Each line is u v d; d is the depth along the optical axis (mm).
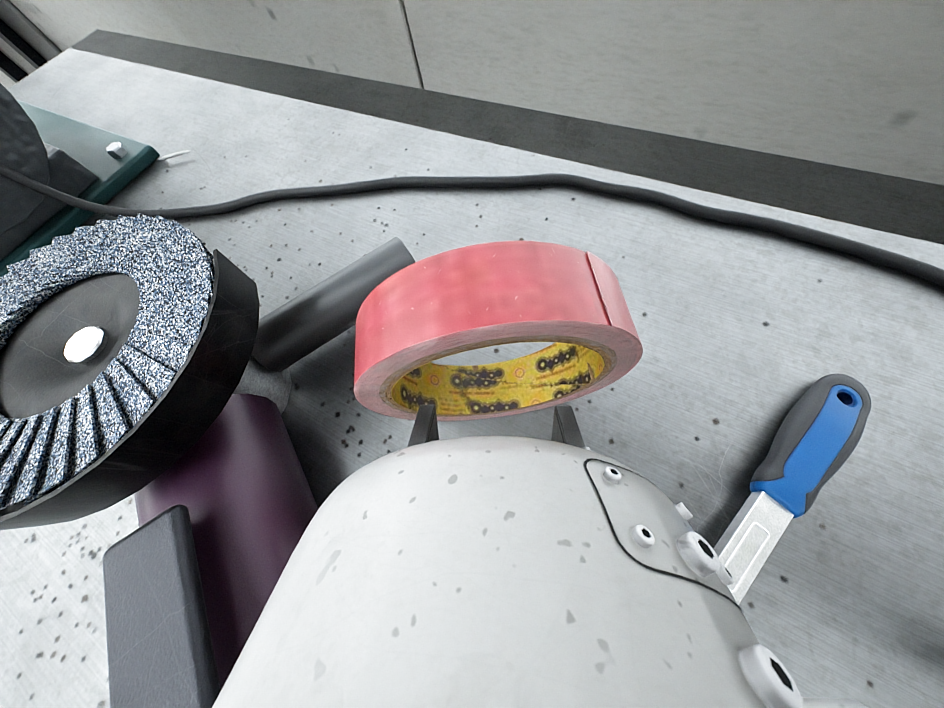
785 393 163
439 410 155
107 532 178
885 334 168
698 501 149
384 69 308
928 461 144
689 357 176
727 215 201
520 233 224
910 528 136
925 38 158
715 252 199
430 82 297
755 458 153
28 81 425
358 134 291
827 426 141
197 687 85
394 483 52
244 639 103
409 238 235
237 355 124
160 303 121
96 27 464
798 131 208
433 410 89
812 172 213
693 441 159
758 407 162
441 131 278
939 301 171
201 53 394
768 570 136
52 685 152
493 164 254
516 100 275
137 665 89
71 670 154
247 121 322
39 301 135
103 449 102
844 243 184
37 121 352
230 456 133
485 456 54
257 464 137
